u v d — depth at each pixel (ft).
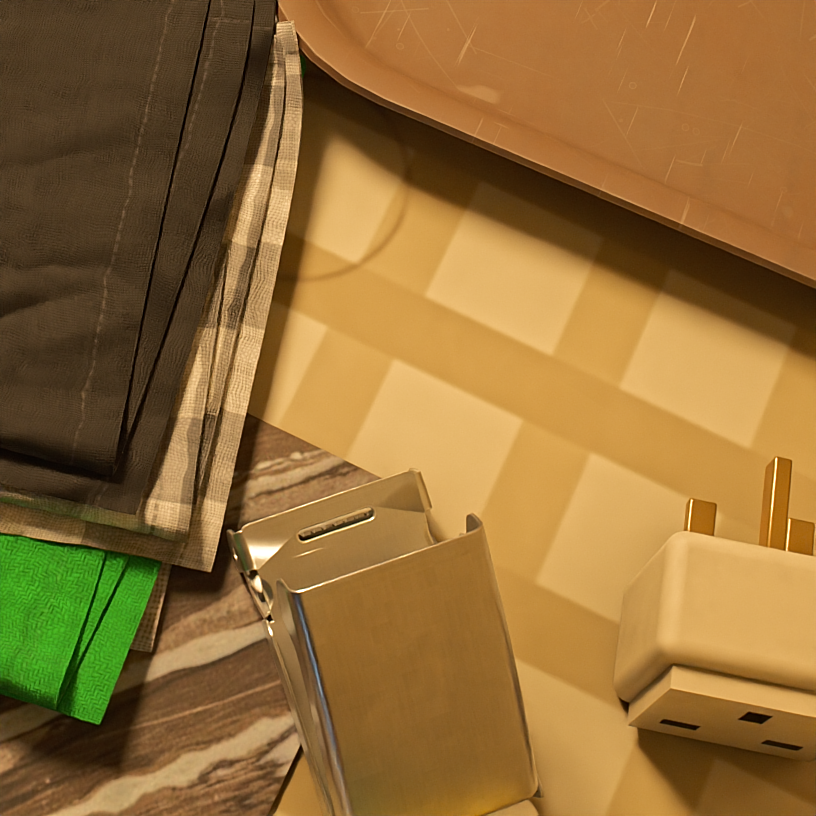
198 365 1.616
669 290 1.718
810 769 1.562
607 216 1.743
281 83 1.716
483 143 1.687
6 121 1.679
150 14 1.740
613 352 1.692
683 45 1.805
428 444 1.648
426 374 1.672
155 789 1.517
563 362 1.685
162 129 1.686
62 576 1.547
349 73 1.702
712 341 1.702
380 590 1.412
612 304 1.709
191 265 1.643
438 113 1.692
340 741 1.423
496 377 1.676
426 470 1.639
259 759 1.531
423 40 1.789
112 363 1.593
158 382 1.598
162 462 1.578
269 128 1.711
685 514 1.594
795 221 1.739
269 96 1.719
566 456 1.652
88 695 1.508
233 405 1.619
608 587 1.610
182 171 1.674
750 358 1.698
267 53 1.716
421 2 1.804
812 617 1.445
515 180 1.751
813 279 1.654
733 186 1.750
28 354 1.589
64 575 1.547
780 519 1.506
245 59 1.715
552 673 1.579
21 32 1.724
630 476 1.649
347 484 1.624
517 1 1.812
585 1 1.816
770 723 1.468
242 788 1.522
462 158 1.756
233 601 1.579
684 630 1.435
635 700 1.541
